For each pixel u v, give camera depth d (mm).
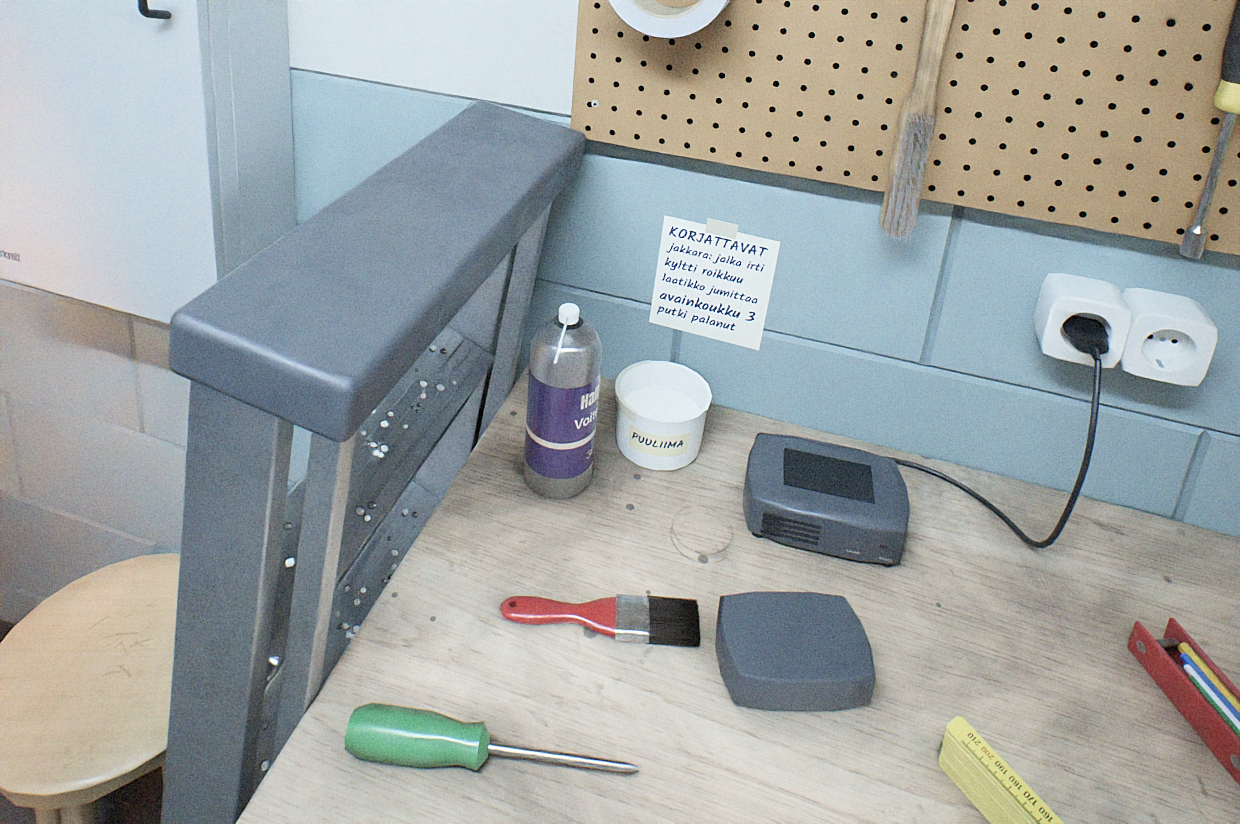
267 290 530
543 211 775
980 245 811
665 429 817
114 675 1062
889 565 745
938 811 566
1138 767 605
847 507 748
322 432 482
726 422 912
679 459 835
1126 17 702
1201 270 760
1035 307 812
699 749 590
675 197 889
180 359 500
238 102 905
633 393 891
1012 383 840
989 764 564
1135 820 573
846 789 574
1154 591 745
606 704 615
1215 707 623
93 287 975
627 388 886
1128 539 797
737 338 912
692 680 636
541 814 546
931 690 643
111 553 1335
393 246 603
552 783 564
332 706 600
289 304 522
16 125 940
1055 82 731
